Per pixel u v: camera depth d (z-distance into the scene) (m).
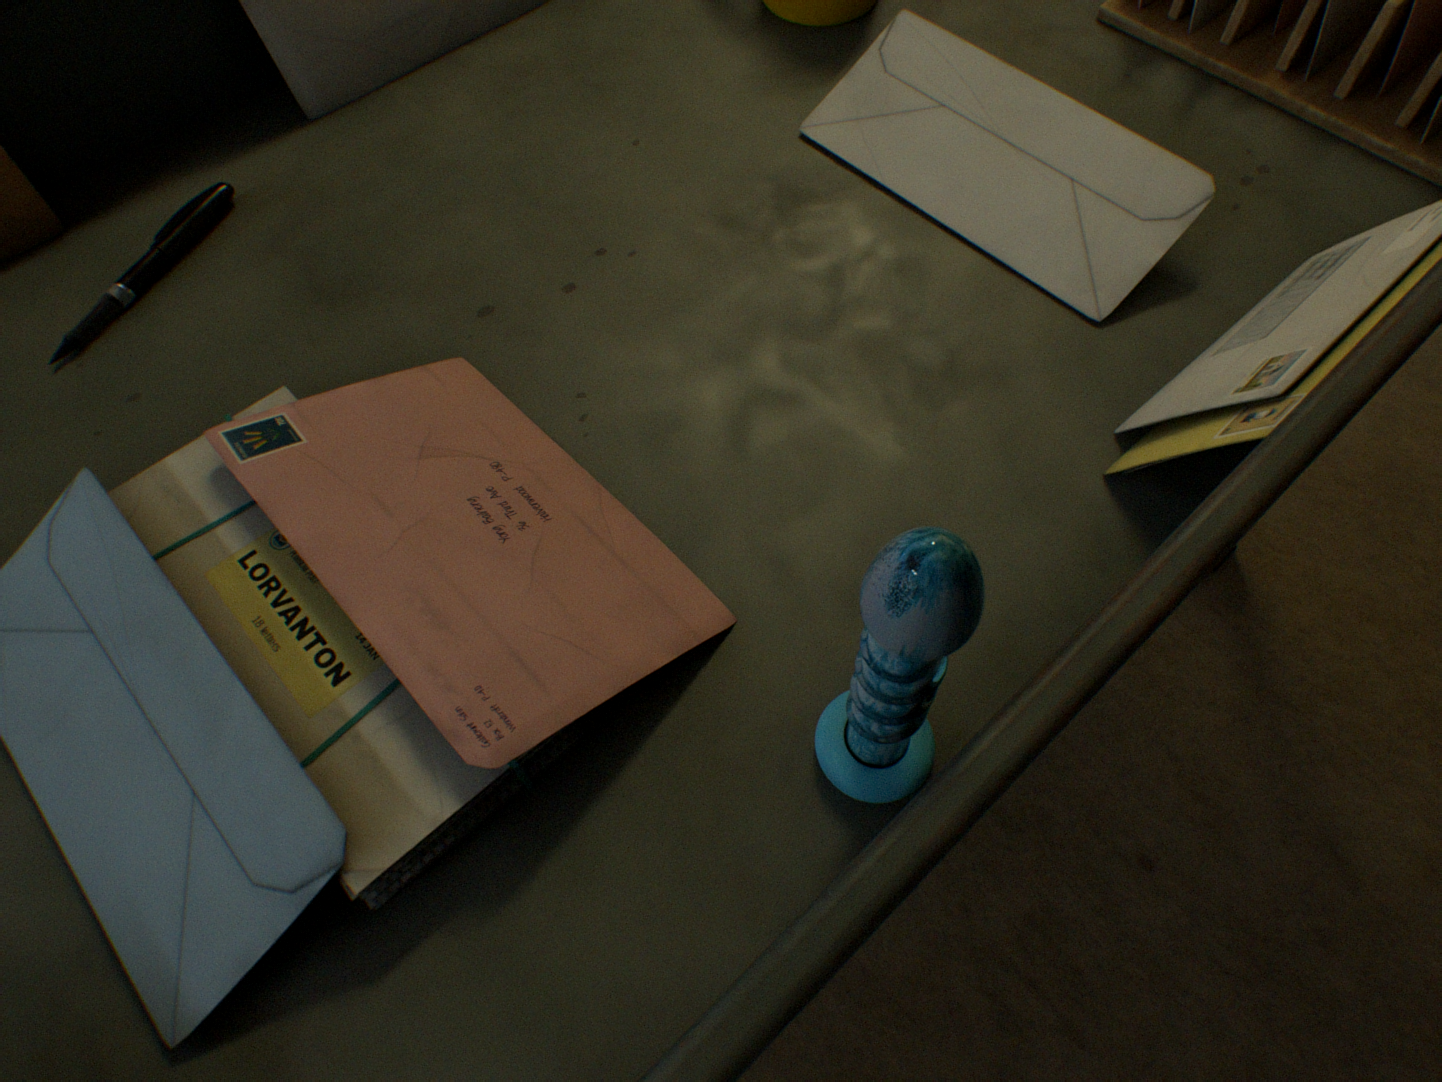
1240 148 0.612
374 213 0.600
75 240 0.594
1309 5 0.598
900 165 0.597
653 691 0.431
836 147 0.614
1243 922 1.061
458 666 0.390
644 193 0.604
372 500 0.441
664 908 0.383
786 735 0.419
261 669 0.404
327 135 0.642
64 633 0.426
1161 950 1.048
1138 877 1.088
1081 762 1.158
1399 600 1.258
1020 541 0.466
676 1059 0.249
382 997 0.369
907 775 0.392
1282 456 0.341
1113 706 1.193
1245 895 1.075
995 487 0.483
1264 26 0.662
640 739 0.419
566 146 0.629
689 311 0.550
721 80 0.662
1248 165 0.603
